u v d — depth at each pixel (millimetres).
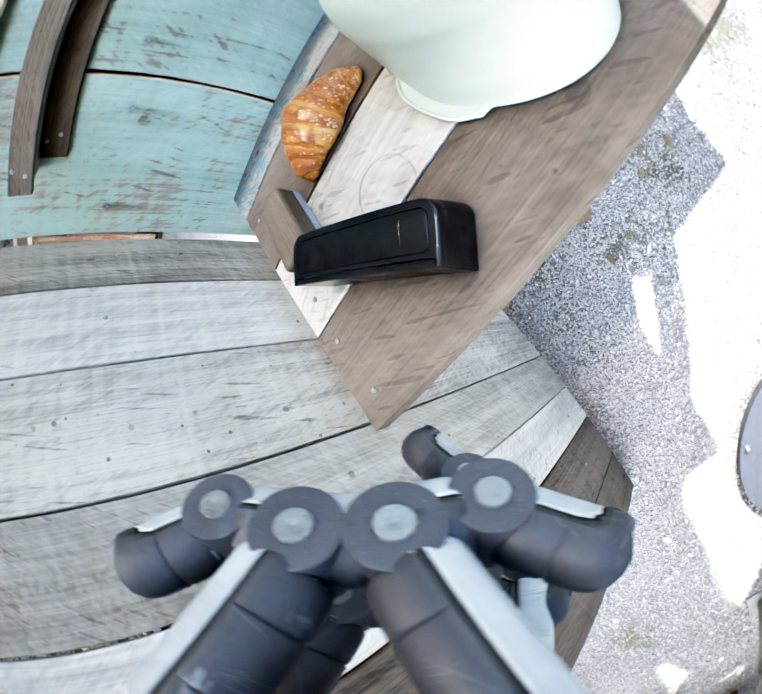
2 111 160
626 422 798
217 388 370
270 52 338
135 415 294
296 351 475
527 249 210
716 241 541
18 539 146
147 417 300
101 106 265
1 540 133
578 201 178
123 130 313
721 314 562
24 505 168
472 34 127
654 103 120
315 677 53
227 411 358
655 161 622
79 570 169
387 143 280
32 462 196
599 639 783
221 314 449
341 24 156
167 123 346
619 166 162
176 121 352
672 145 565
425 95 230
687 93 462
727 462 546
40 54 120
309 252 291
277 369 436
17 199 264
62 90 198
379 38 151
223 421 347
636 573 731
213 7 239
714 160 479
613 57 127
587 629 346
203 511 56
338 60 307
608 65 132
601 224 791
